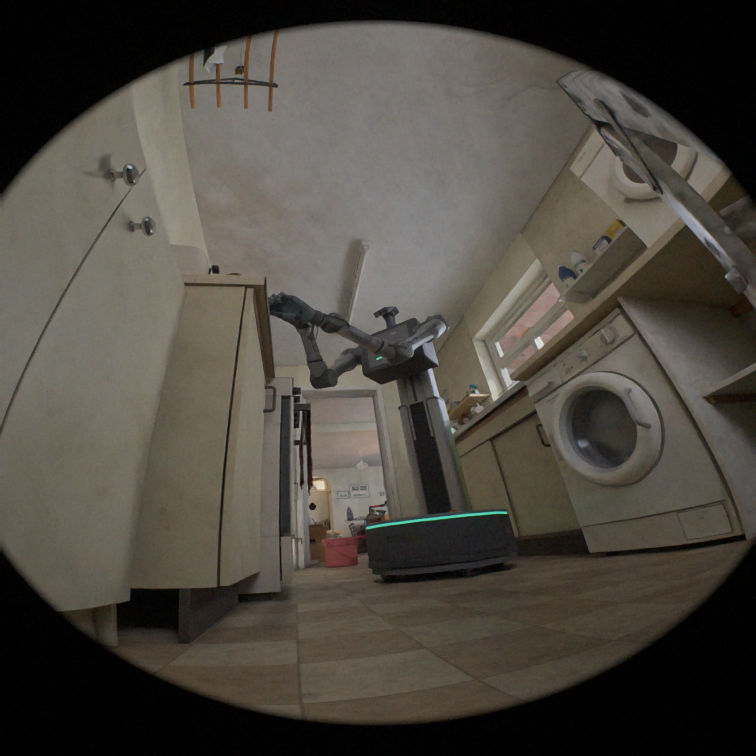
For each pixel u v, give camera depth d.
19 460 0.271
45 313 0.312
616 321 1.115
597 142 1.162
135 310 0.523
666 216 0.954
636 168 0.501
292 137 1.803
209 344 0.789
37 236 0.286
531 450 1.704
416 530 1.247
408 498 3.413
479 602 0.674
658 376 0.975
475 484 2.193
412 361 1.818
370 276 2.883
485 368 3.139
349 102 1.656
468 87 1.613
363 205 2.266
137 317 0.531
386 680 0.299
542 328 2.581
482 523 1.267
